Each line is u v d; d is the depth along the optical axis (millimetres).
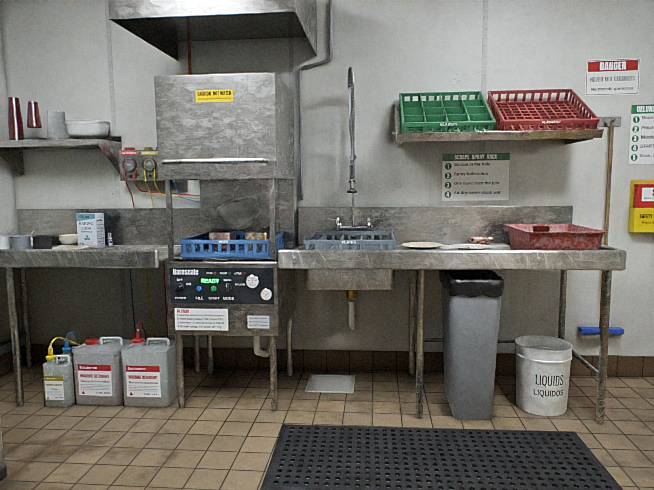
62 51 3539
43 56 3555
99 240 3443
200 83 2753
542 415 2872
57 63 3551
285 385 3341
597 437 2623
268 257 2912
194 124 2781
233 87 2739
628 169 3289
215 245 3204
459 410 2824
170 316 2930
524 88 3291
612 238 3345
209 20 3006
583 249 2680
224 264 2867
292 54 3397
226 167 2791
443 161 3385
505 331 3477
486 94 3316
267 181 3405
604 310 2691
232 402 3089
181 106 2776
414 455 2448
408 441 2580
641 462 2387
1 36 3555
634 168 3285
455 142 3368
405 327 3536
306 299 3578
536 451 2472
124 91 3530
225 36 3335
